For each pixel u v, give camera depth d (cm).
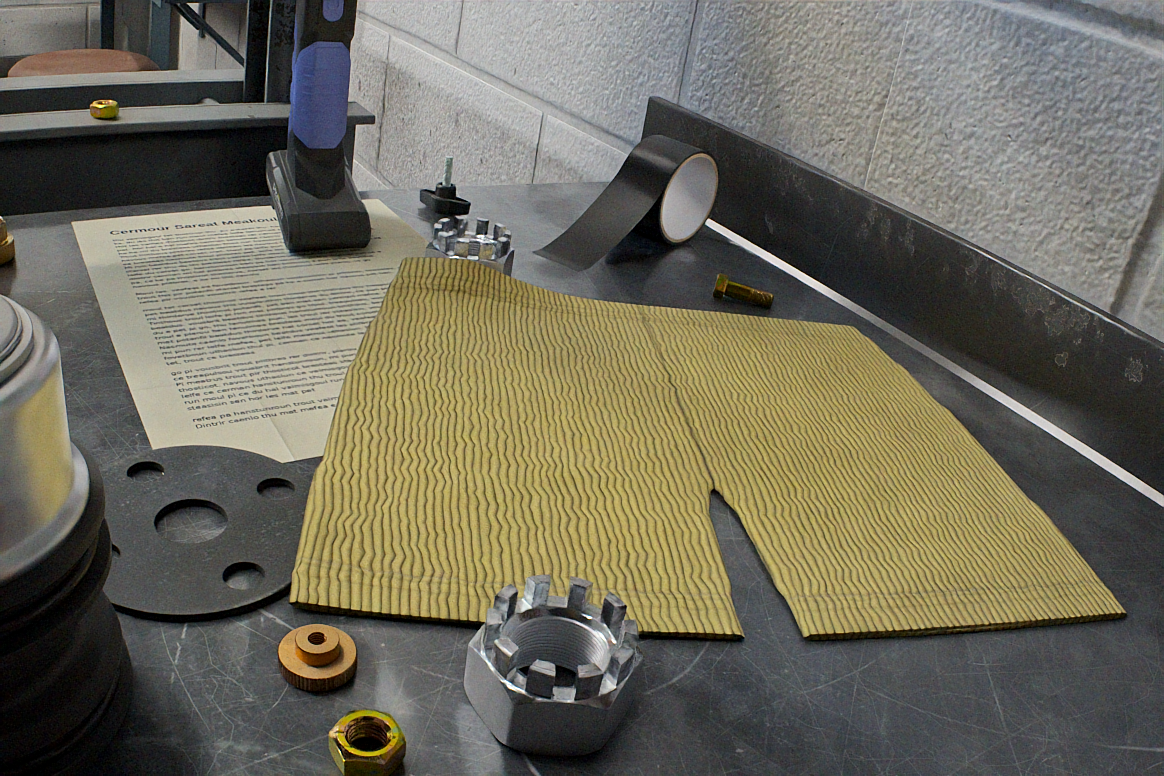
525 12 94.7
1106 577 40.1
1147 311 47.8
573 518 37.7
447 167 65.9
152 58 236.9
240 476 36.4
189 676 27.6
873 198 61.1
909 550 39.3
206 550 32.3
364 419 41.4
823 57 64.1
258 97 79.9
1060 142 50.5
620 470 41.1
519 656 30.1
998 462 48.0
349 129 77.8
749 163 69.9
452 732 27.7
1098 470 49.0
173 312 47.9
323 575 32.1
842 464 44.7
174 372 42.8
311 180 57.5
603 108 86.2
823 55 64.1
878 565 38.0
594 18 85.3
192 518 34.2
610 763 27.7
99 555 24.0
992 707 31.9
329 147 57.8
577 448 42.2
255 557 32.5
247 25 76.3
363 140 135.0
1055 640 35.7
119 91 73.7
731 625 33.5
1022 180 52.9
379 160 131.6
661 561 36.1
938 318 58.0
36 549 20.8
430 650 30.6
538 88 94.6
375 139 131.3
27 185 65.4
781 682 31.8
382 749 25.5
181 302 49.0
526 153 98.3
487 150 105.0
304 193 57.6
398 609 31.6
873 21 60.1
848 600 35.7
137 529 32.5
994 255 54.7
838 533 39.6
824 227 64.8
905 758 29.3
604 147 87.0
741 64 70.8
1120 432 48.6
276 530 34.0
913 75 58.1
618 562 35.7
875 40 60.2
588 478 40.1
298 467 38.2
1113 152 47.9
